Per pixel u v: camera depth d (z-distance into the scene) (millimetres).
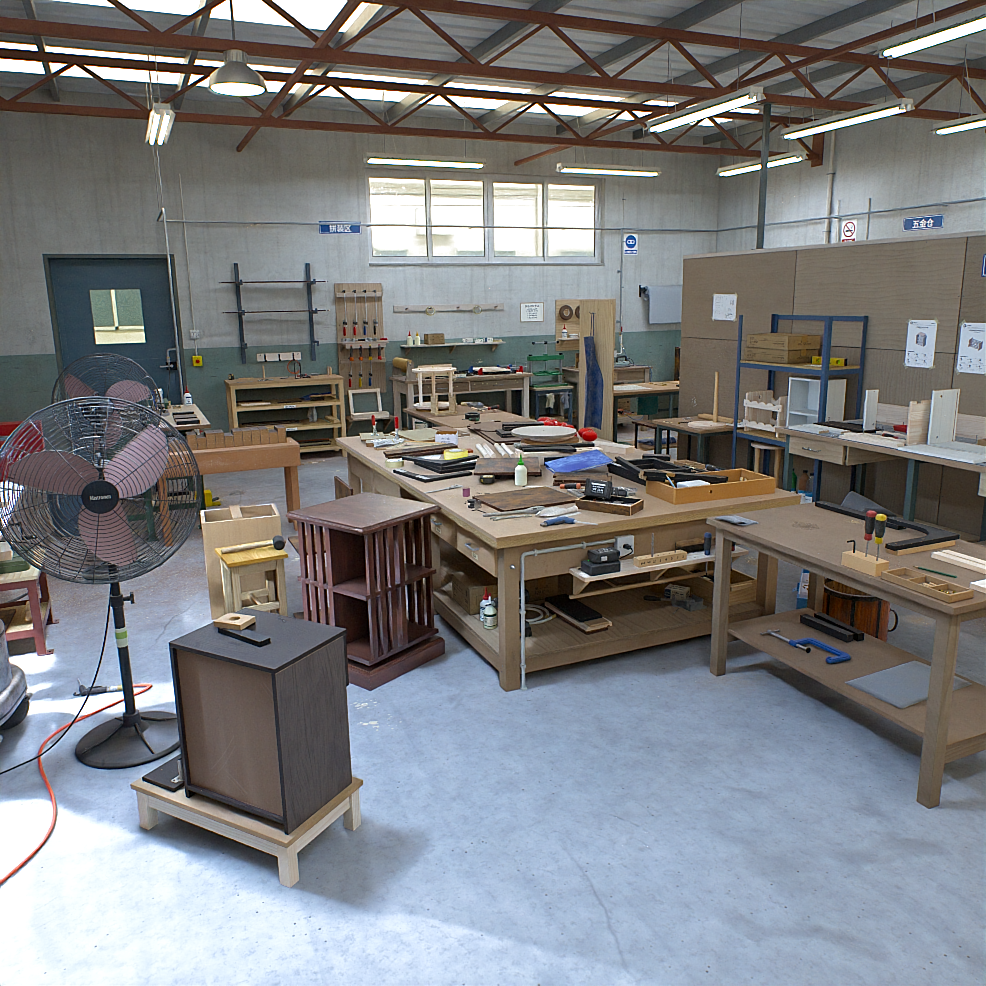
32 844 2647
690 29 6266
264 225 8674
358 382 9387
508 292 9917
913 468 4597
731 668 3800
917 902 2331
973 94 7193
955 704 2983
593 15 5914
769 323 6565
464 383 9282
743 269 6771
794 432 5326
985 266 4885
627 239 10414
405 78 7586
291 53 4954
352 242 9070
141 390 5252
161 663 3957
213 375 8767
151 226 8255
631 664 3859
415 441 5463
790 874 2451
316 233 8899
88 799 2882
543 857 2544
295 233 8814
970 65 7250
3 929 2289
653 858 2531
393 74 7381
